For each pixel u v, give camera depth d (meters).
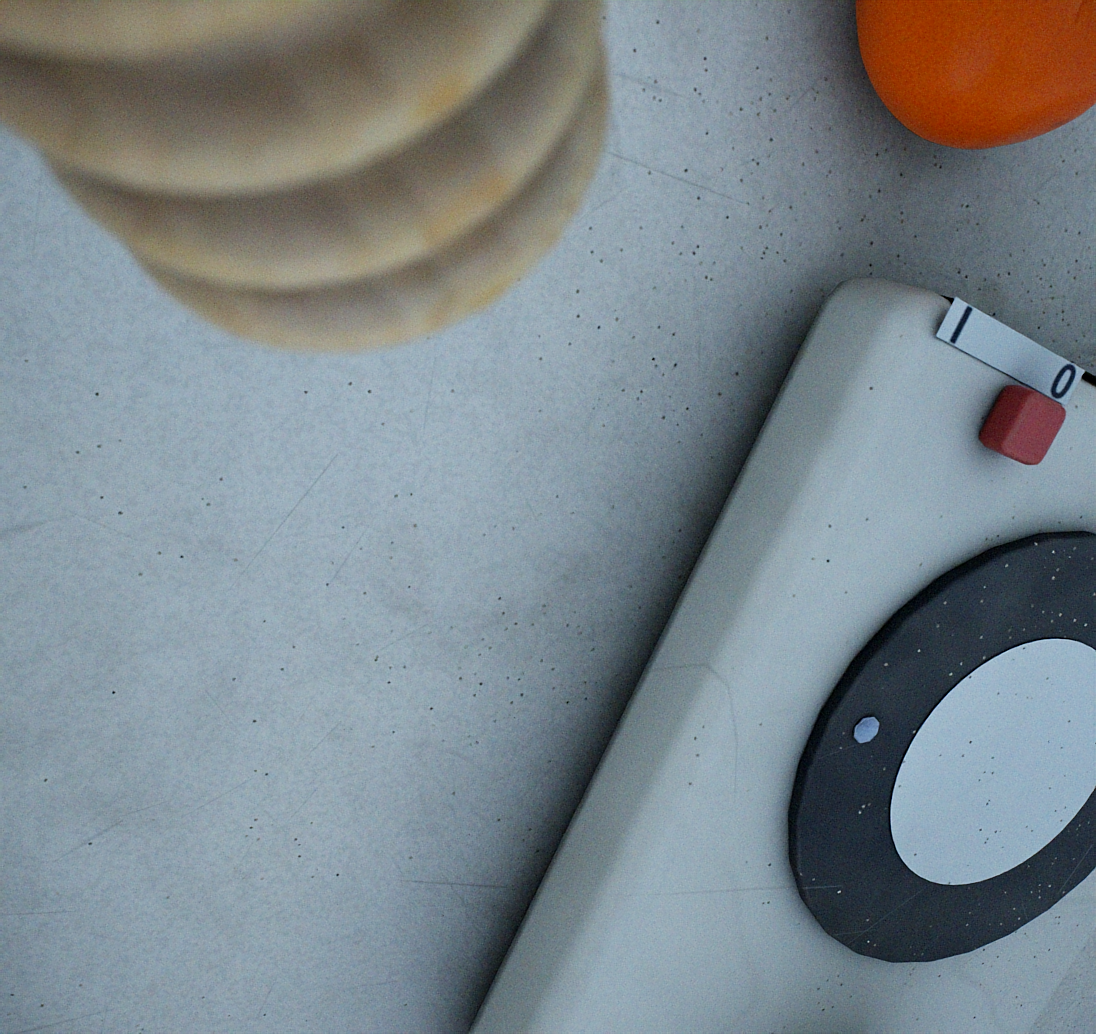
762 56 0.182
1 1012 0.196
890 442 0.179
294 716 0.196
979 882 0.227
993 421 0.181
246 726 0.193
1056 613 0.204
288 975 0.217
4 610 0.170
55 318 0.157
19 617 0.171
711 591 0.197
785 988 0.223
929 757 0.206
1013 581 0.197
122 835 0.192
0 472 0.162
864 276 0.206
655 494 0.207
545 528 0.201
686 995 0.212
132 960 0.202
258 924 0.210
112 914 0.197
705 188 0.187
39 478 0.164
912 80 0.169
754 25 0.179
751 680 0.188
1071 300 0.228
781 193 0.193
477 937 0.233
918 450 0.182
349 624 0.193
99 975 0.201
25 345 0.157
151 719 0.186
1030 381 0.185
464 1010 0.239
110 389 0.163
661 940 0.203
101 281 0.157
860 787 0.202
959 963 0.243
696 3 0.174
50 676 0.176
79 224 0.153
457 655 0.204
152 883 0.198
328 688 0.196
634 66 0.174
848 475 0.180
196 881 0.201
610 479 0.202
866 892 0.214
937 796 0.211
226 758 0.194
